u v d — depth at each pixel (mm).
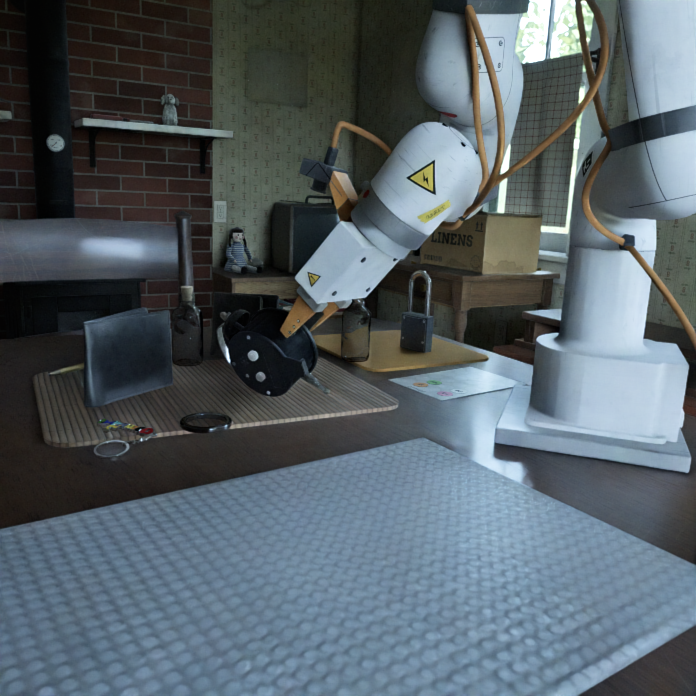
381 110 3786
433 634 367
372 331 1185
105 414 689
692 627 390
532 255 2651
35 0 2498
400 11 3570
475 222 2531
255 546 455
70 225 1108
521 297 2662
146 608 383
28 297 2293
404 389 840
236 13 3541
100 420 651
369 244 646
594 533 495
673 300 595
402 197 625
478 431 701
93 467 570
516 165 617
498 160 571
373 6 3774
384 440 663
